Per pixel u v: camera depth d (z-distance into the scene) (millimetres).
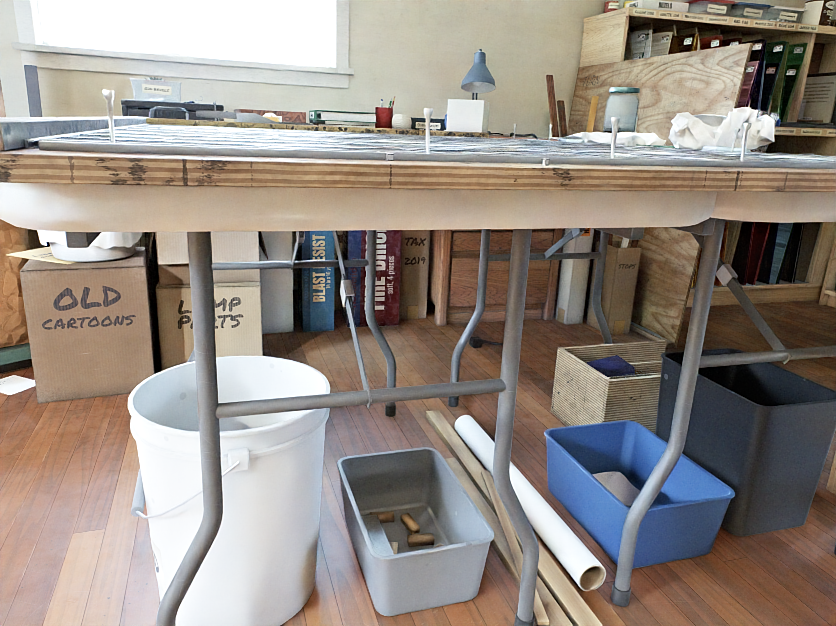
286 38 2794
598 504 1234
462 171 505
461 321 2641
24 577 1116
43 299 1697
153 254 2287
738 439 1266
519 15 3026
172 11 2626
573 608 1066
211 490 790
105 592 1087
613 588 1106
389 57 2900
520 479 1382
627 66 2788
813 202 733
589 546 1256
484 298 1782
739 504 1286
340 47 2812
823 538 1320
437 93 3013
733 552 1260
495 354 2297
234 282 1994
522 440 1669
